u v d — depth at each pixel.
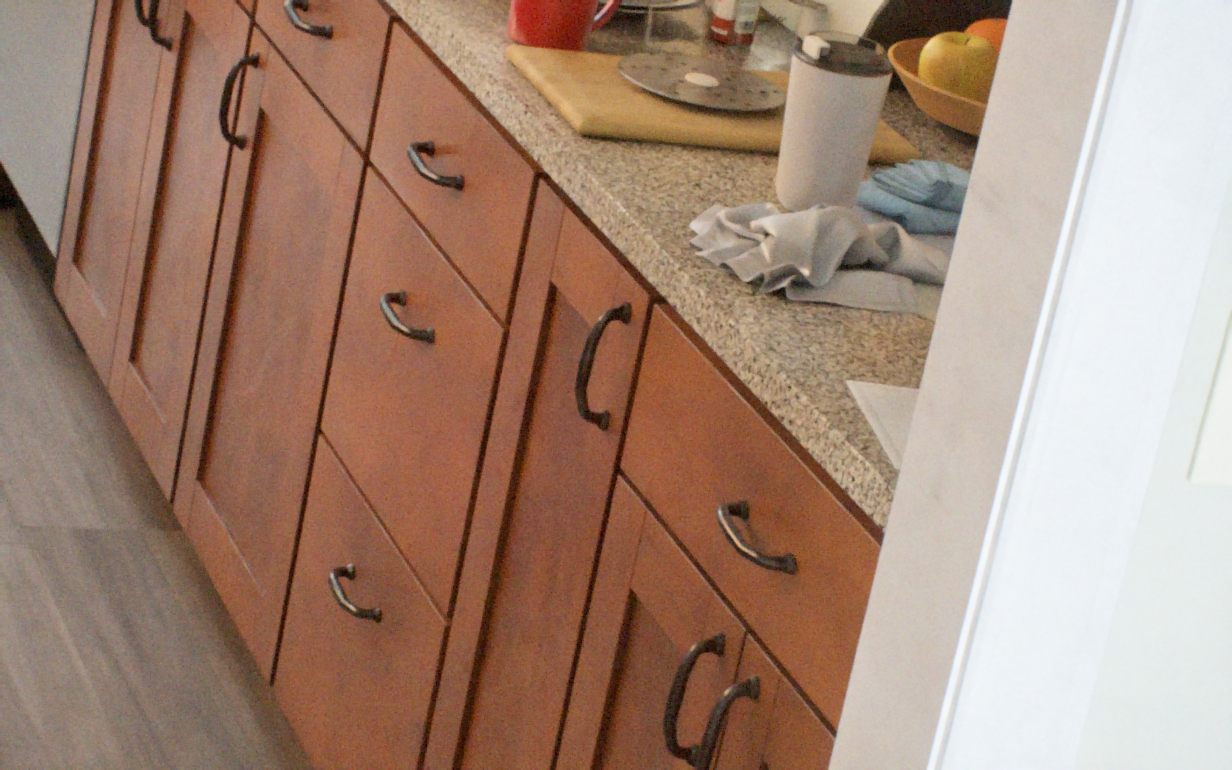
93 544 4.421
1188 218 2.124
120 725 3.989
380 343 3.615
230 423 4.108
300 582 3.811
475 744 3.328
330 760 3.687
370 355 3.641
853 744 2.335
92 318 4.679
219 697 4.100
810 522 2.681
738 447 2.806
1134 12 2.070
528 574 3.229
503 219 3.314
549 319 3.214
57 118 4.912
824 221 2.905
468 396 3.373
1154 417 2.168
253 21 4.100
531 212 3.263
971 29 3.456
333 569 3.639
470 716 3.344
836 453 2.603
